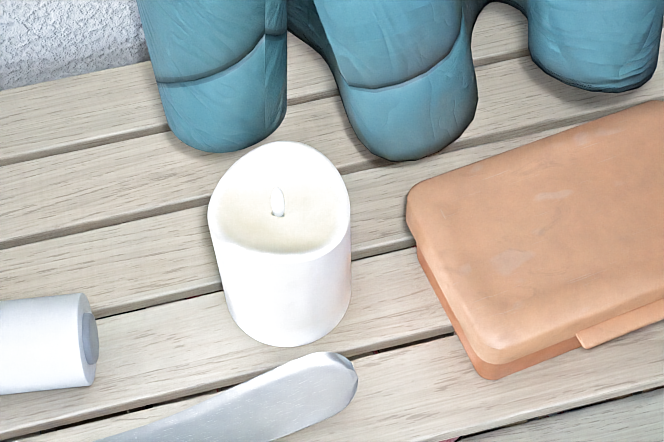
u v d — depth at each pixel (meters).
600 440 0.798
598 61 0.542
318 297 0.598
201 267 0.673
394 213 0.691
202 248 0.680
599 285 0.588
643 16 0.529
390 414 0.620
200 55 0.558
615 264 0.597
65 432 0.617
